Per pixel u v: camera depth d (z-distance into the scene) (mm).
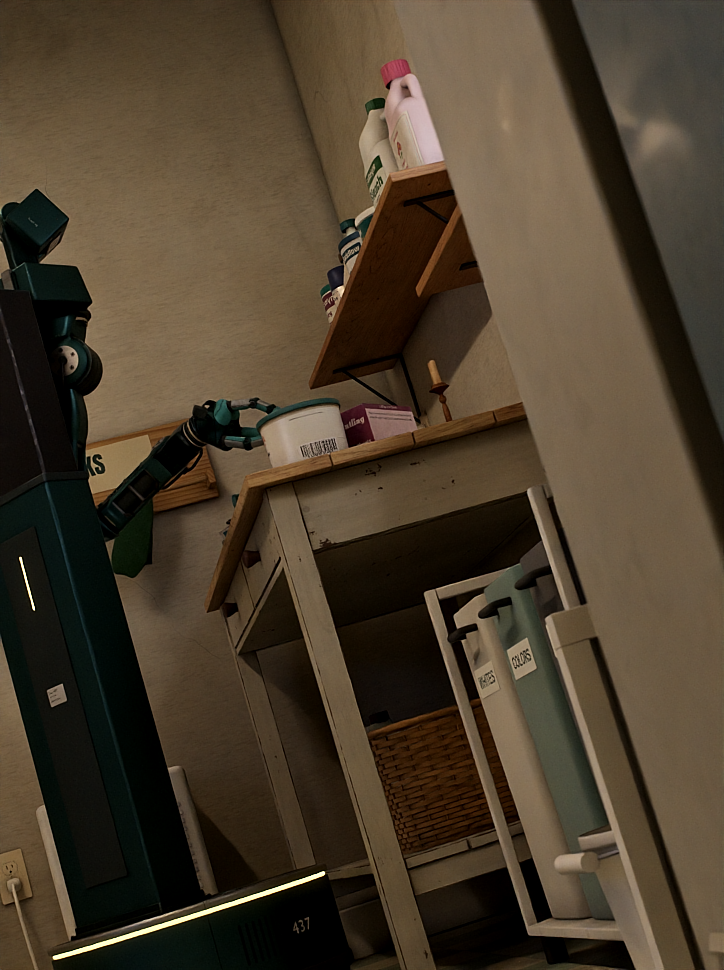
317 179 4635
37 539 3228
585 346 771
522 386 872
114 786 3133
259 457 4446
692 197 625
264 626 3791
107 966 3038
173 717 4271
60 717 3210
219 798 4244
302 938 3093
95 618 3188
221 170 4602
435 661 4394
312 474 3033
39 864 4151
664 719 795
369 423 3204
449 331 3855
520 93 768
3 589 3297
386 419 3260
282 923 3074
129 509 3459
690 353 702
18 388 3268
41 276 3405
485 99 815
